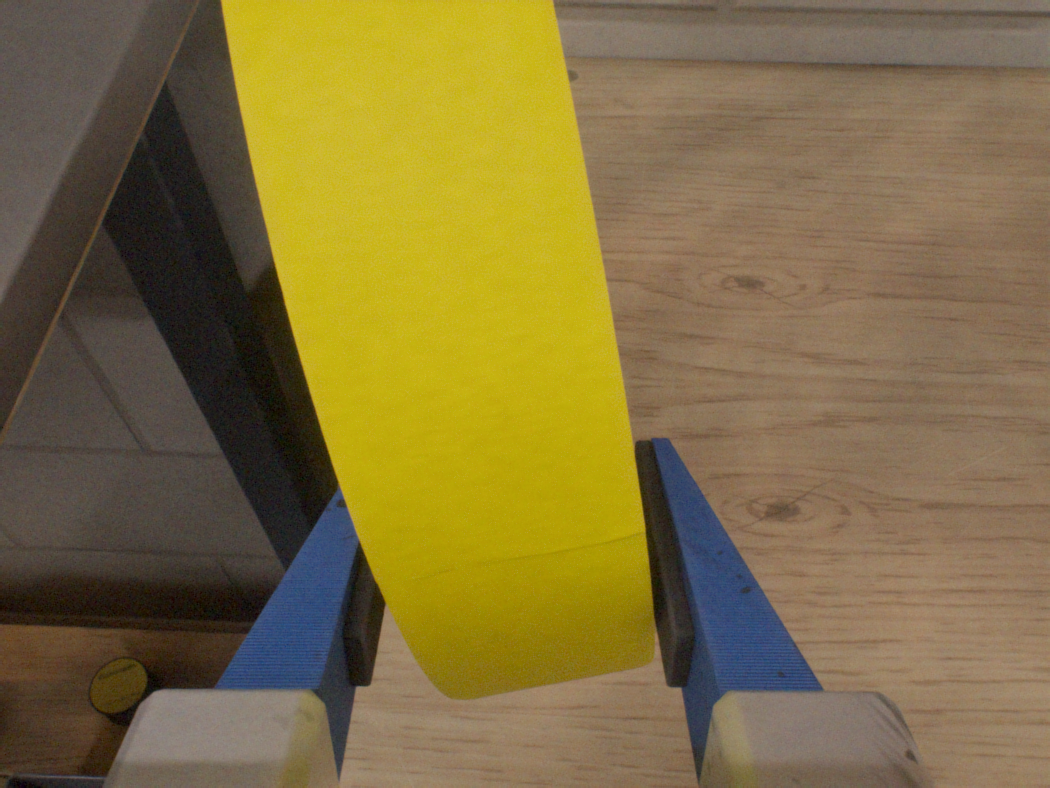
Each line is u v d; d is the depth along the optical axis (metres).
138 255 0.436
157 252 0.434
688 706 0.084
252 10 0.065
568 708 0.240
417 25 0.064
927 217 0.349
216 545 0.877
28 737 0.816
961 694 0.242
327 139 0.064
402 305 0.066
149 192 0.402
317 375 0.067
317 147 0.064
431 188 0.064
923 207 0.352
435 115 0.064
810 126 0.381
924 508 0.275
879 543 0.268
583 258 0.065
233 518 0.826
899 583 0.261
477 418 0.069
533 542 0.075
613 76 0.401
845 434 0.291
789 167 0.366
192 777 0.062
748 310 0.321
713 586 0.082
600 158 0.369
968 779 0.230
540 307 0.066
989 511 0.274
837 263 0.335
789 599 0.258
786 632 0.077
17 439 0.724
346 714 0.083
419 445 0.070
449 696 0.099
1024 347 0.311
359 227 0.065
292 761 0.063
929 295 0.325
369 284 0.066
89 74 0.286
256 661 0.074
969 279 0.330
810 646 0.250
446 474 0.071
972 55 0.404
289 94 0.064
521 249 0.065
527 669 0.093
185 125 0.455
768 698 0.068
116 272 0.550
